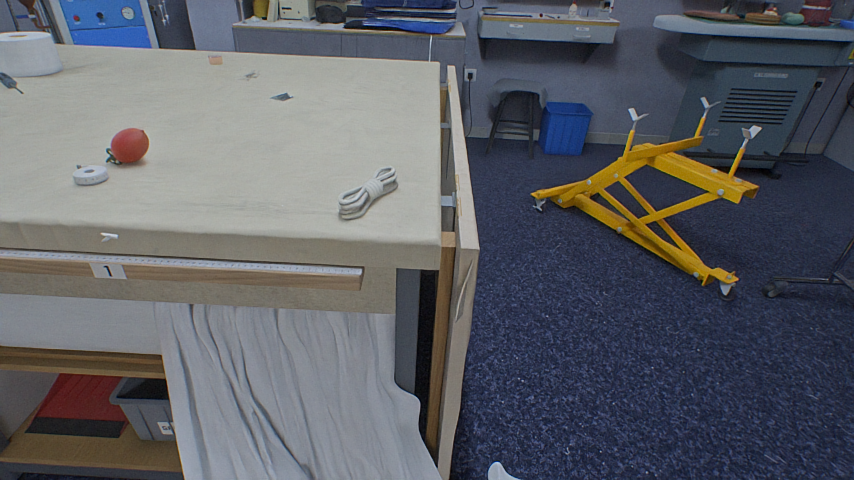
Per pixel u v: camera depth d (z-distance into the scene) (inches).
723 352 65.53
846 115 128.30
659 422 55.26
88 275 28.06
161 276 27.88
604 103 130.57
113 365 38.08
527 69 126.36
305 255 27.76
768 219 100.00
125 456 44.04
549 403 57.00
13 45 51.52
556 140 125.17
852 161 125.77
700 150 118.44
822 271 83.78
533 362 62.61
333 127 42.78
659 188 111.40
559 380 60.13
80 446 44.73
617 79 126.88
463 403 56.53
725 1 109.70
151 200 29.63
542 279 78.61
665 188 111.53
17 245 28.20
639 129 134.26
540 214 98.12
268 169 34.37
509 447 51.74
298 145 38.68
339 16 108.17
